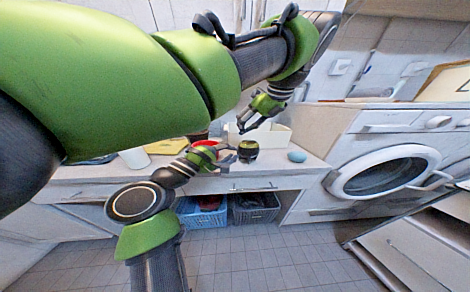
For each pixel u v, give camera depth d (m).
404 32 0.631
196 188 0.477
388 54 0.689
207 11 0.064
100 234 0.694
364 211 0.863
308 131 0.553
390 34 0.632
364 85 0.790
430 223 0.463
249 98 0.784
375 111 0.336
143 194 0.159
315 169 0.423
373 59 0.699
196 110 0.071
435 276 0.433
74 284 0.626
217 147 0.278
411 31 0.631
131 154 0.365
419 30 0.631
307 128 0.559
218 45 0.070
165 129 0.068
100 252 0.759
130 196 0.154
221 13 0.347
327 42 0.155
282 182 0.499
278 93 0.229
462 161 0.525
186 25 0.352
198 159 0.223
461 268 0.381
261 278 0.650
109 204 0.147
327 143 0.451
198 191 0.492
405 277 0.509
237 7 0.338
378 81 0.781
